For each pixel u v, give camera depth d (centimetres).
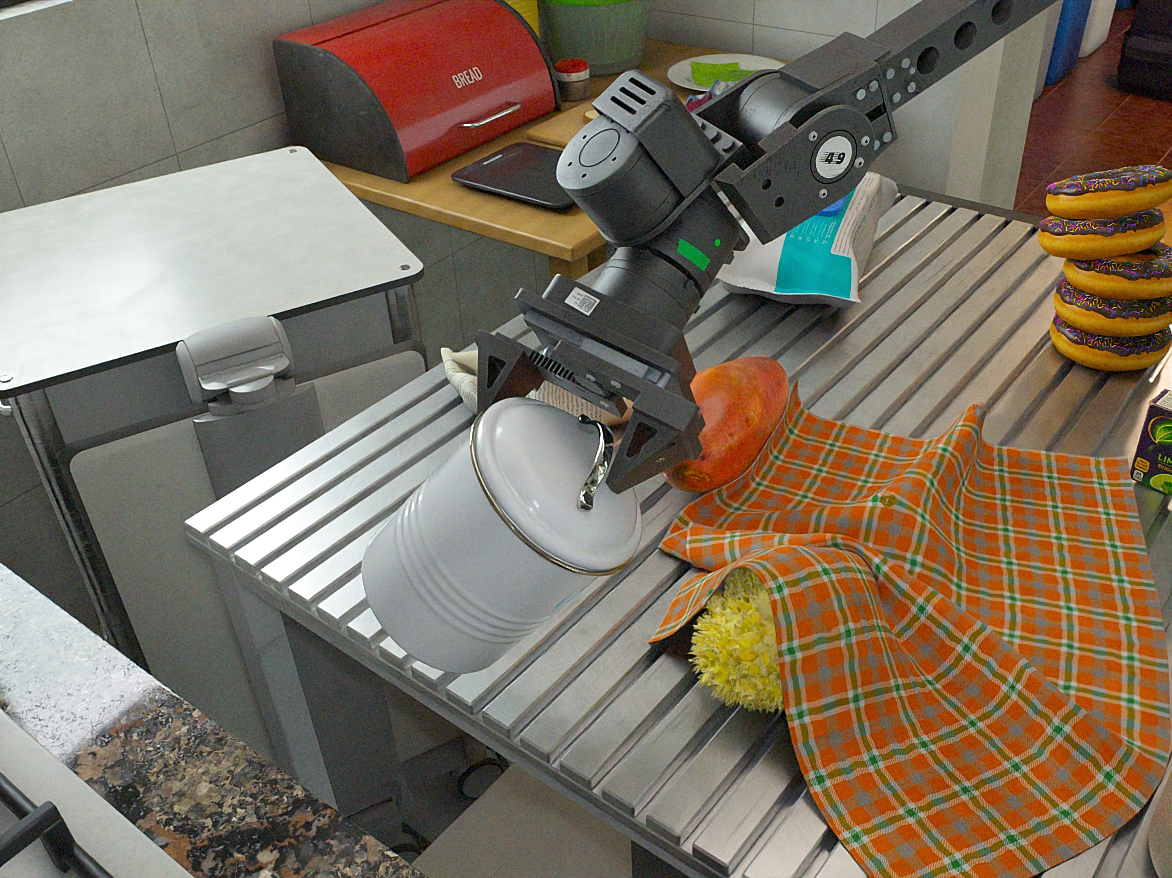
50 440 105.1
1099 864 59.9
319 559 84.4
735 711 70.0
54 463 106.4
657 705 70.7
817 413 96.4
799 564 66.8
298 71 169.6
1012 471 88.3
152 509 103.4
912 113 200.9
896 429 93.9
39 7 146.2
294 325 112.4
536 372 65.6
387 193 164.9
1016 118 245.5
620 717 69.9
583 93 194.4
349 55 165.2
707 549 80.2
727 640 67.3
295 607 82.0
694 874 65.7
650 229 59.8
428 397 101.5
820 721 65.2
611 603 78.4
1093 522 82.7
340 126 169.9
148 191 137.0
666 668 73.1
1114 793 63.1
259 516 88.4
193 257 120.6
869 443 92.3
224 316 109.1
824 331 107.8
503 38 181.9
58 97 151.3
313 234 123.9
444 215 159.1
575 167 59.3
